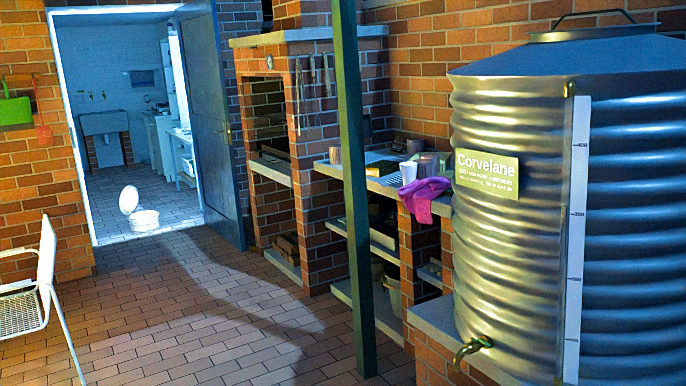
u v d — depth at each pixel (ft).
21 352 10.166
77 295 12.523
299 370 8.941
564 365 4.964
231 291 12.132
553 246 4.854
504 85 4.807
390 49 11.207
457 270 6.075
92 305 11.942
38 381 9.178
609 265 4.711
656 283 4.735
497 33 8.560
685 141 4.410
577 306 4.766
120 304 11.889
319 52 10.520
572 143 4.444
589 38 5.032
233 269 13.374
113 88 27.406
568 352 4.914
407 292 8.815
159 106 24.952
